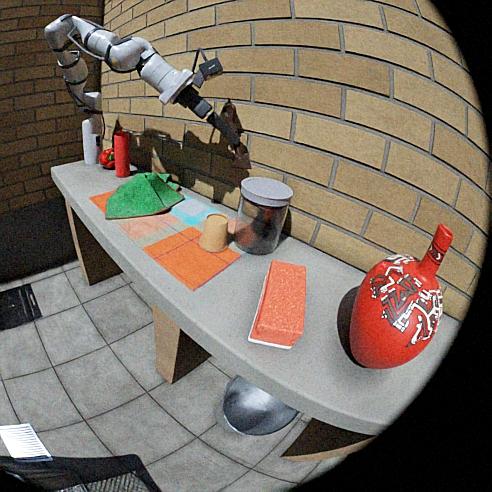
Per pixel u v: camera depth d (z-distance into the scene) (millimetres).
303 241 454
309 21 289
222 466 207
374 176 285
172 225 533
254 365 202
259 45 413
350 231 350
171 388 604
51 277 1157
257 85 456
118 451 289
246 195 404
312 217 427
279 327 214
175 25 584
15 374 508
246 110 501
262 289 331
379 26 158
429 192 168
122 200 627
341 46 260
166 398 557
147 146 874
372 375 100
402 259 141
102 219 549
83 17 873
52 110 993
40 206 1111
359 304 162
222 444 320
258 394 517
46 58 859
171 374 566
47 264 1232
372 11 150
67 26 486
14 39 695
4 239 998
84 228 1013
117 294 1103
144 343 823
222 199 639
